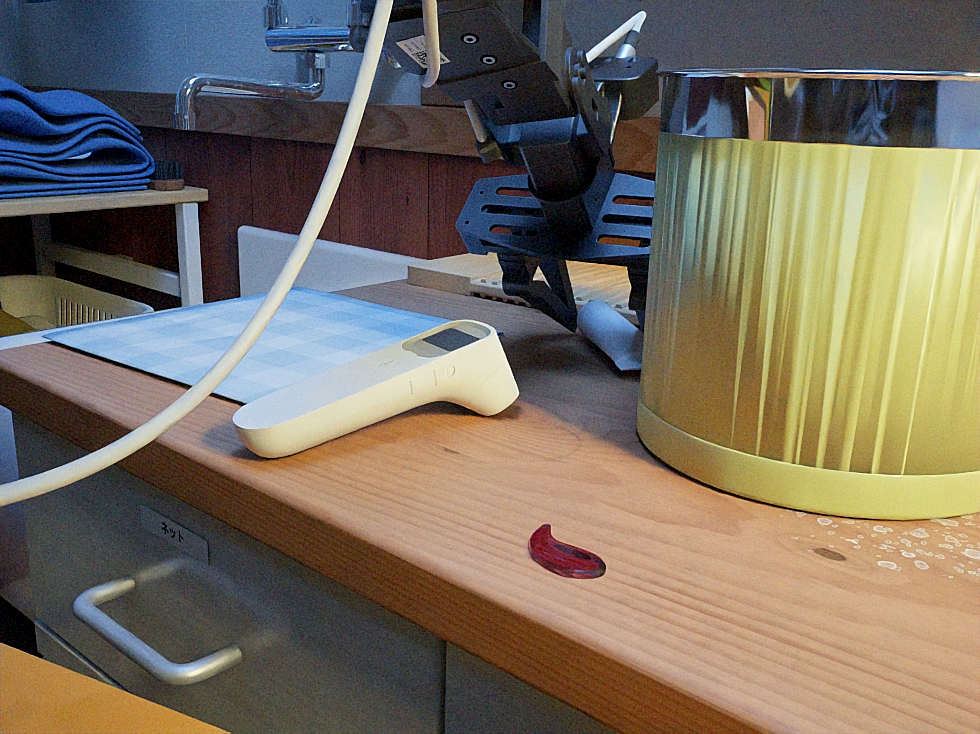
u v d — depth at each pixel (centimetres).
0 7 166.1
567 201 53.0
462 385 47.1
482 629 33.4
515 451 45.4
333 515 38.3
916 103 34.4
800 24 79.5
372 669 40.0
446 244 110.0
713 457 41.2
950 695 27.8
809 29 79.1
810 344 37.6
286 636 43.9
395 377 44.6
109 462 27.0
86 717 32.9
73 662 61.3
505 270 61.0
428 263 83.1
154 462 46.7
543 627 31.4
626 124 90.1
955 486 38.7
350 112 31.4
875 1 75.3
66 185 126.4
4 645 36.9
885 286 36.2
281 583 43.4
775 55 81.4
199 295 141.8
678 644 30.0
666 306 42.8
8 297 164.9
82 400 51.0
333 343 61.5
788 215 36.9
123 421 48.3
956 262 35.9
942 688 28.2
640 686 29.2
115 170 131.0
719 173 38.7
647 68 57.4
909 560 35.8
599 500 40.3
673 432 43.0
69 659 61.6
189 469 44.6
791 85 35.9
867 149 35.1
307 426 42.5
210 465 43.4
